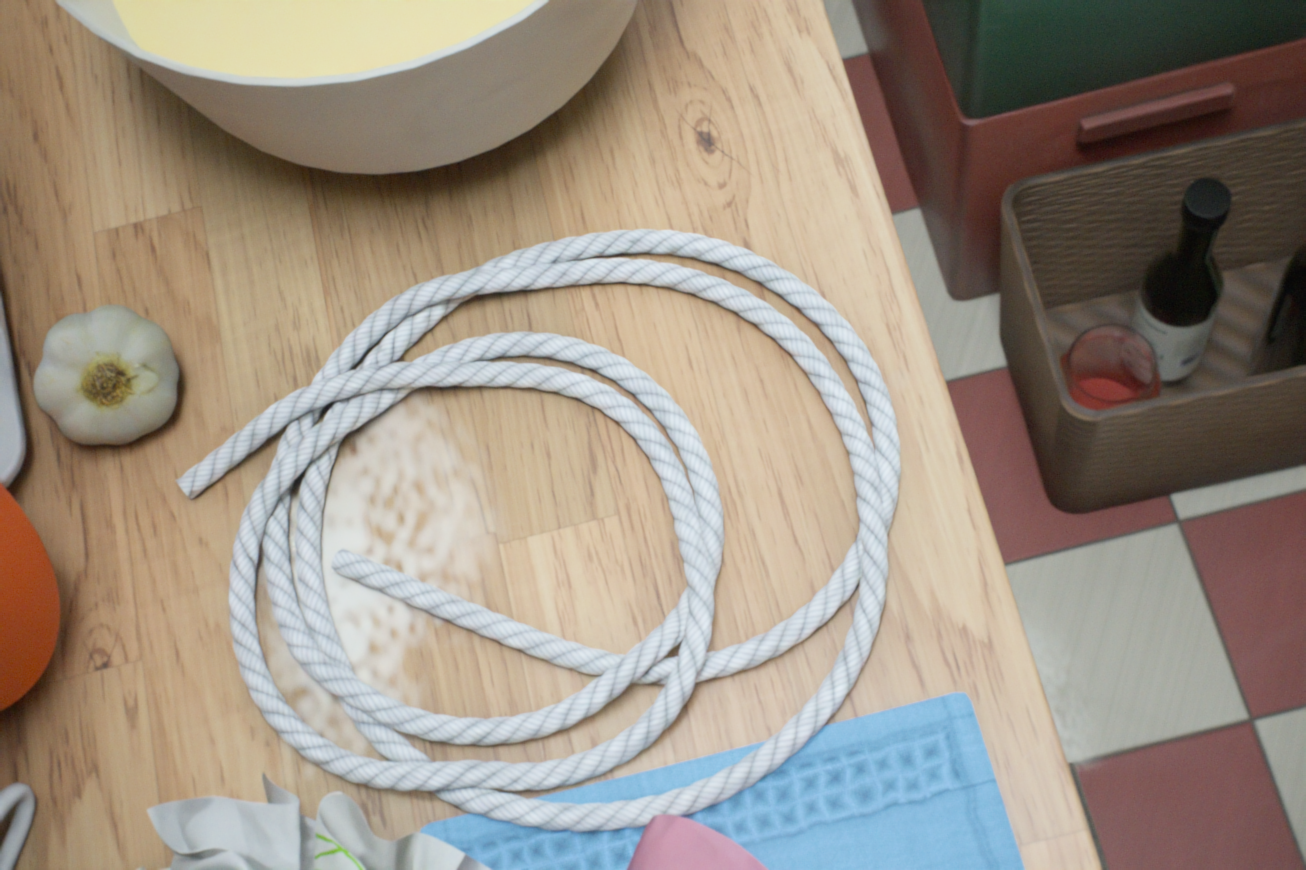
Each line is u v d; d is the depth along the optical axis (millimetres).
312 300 706
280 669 649
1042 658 1554
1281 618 1547
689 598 626
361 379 669
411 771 613
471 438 677
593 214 708
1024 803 606
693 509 646
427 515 666
